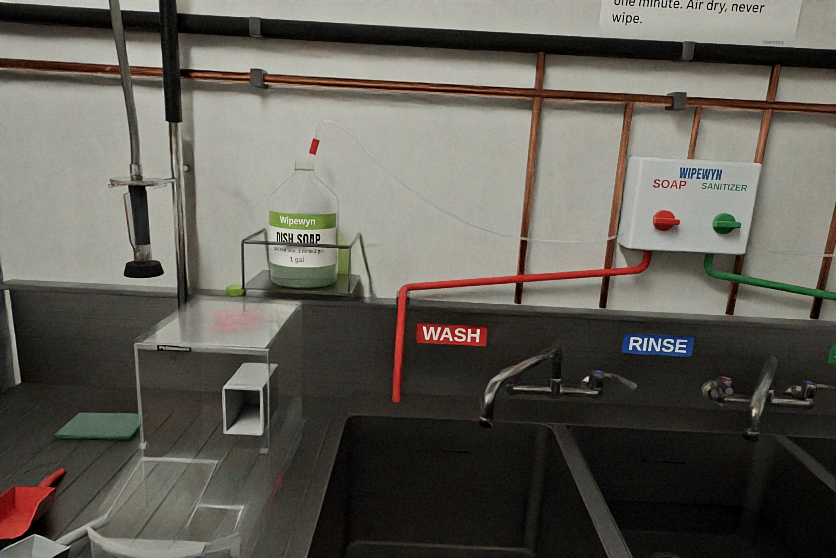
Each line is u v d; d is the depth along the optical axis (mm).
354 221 1328
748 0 1211
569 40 1192
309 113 1270
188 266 1354
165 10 1146
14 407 1289
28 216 1326
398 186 1308
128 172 1301
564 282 1363
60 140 1285
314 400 1398
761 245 1340
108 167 1299
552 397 1350
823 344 1384
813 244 1340
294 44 1235
